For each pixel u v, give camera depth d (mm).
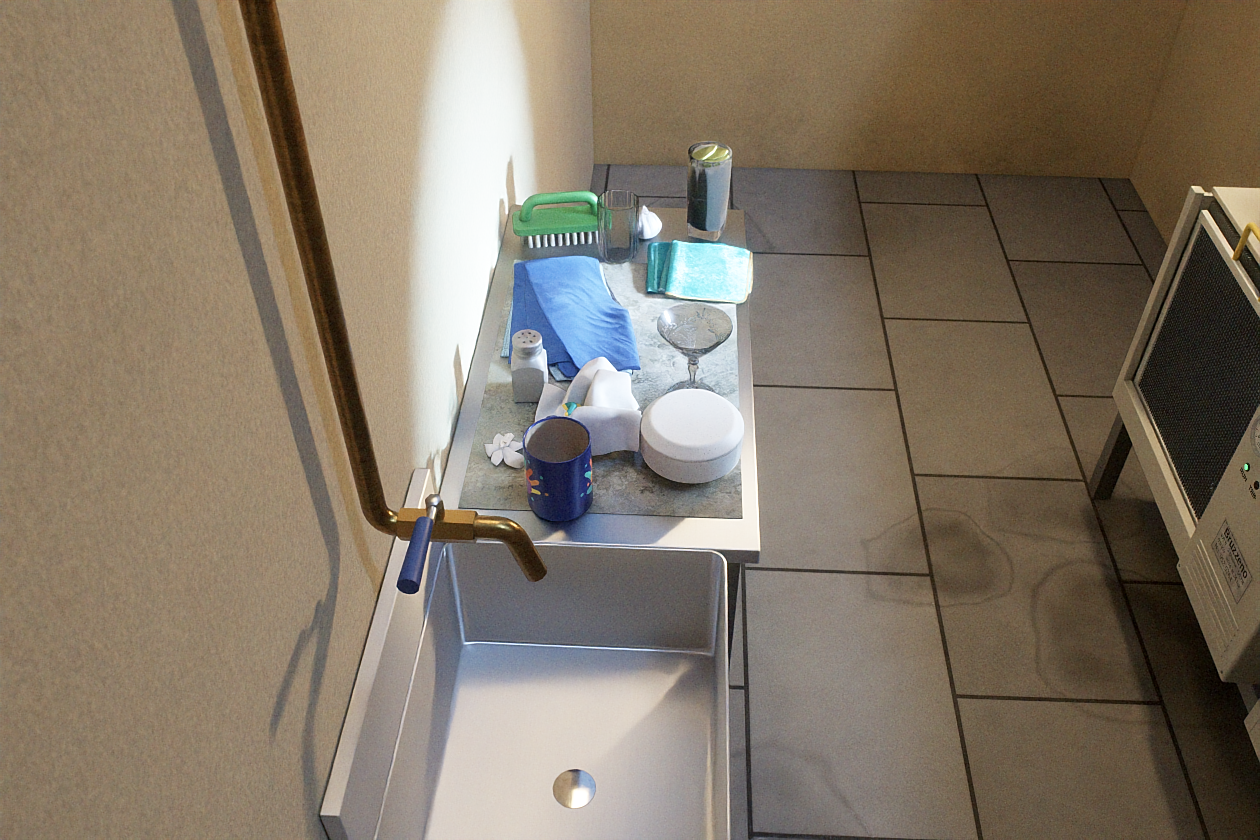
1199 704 2066
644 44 3312
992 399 2721
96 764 557
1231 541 1736
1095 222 3320
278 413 806
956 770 1973
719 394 1498
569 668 1405
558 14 2466
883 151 3506
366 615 1060
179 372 641
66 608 525
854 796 1938
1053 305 3008
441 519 963
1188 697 2078
